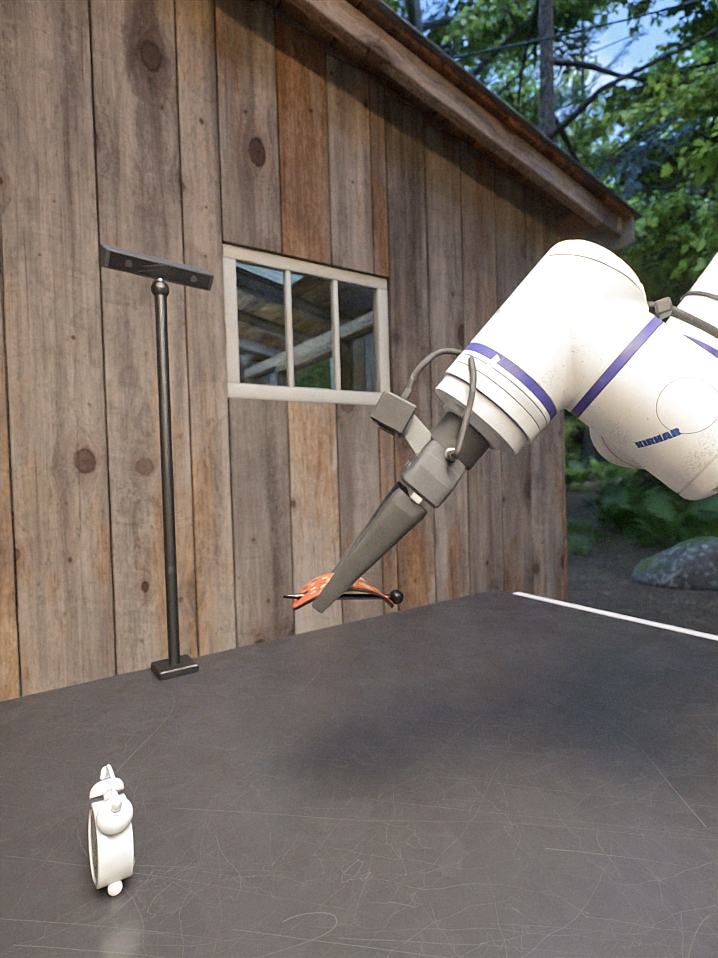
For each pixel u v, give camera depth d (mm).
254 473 1569
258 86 1571
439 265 1975
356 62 1758
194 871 415
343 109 1737
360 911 373
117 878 392
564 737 600
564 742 590
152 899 389
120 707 711
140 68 1387
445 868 411
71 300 1300
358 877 404
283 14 1616
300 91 1649
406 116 1884
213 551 1501
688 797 488
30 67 1251
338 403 1732
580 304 417
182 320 1450
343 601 1744
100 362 1337
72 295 1302
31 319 1254
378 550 438
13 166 1233
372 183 1803
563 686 737
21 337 1243
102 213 1338
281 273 3462
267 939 353
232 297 1541
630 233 2370
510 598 1224
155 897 391
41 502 1267
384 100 1834
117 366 1359
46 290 1271
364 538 439
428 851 429
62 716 690
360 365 3725
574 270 421
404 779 529
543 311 424
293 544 1641
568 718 644
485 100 1842
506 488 2186
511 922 361
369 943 348
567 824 456
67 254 1295
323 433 1700
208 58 1487
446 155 1992
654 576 4470
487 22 7890
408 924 361
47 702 734
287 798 504
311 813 481
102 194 1338
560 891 385
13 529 1329
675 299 7676
